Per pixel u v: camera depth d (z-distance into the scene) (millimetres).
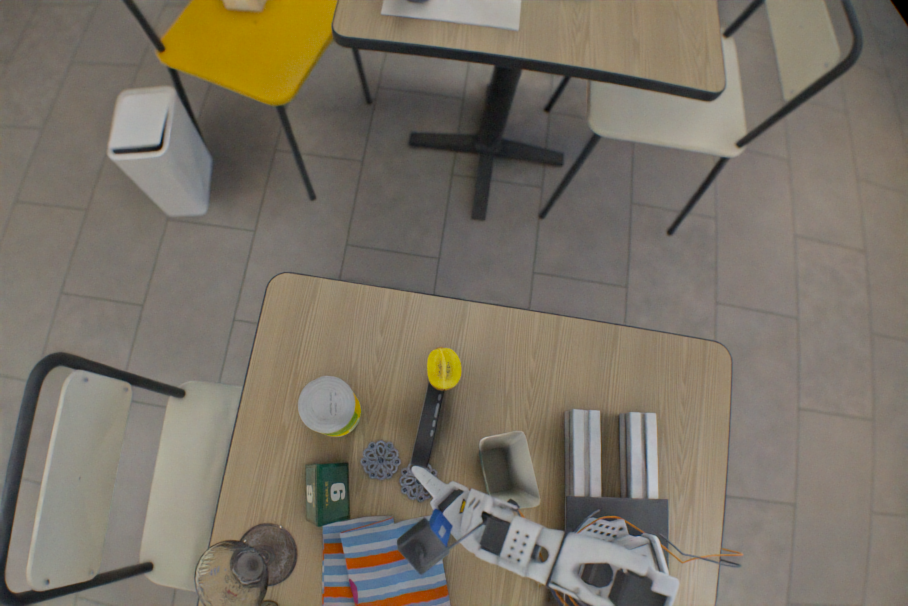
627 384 783
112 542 1446
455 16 926
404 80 1764
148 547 1008
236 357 1560
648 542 625
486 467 757
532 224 1648
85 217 1663
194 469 1044
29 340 1575
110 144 1298
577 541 486
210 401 1070
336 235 1642
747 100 1755
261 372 789
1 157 1720
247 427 772
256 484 754
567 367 789
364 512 746
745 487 1470
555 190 1513
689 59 912
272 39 1269
